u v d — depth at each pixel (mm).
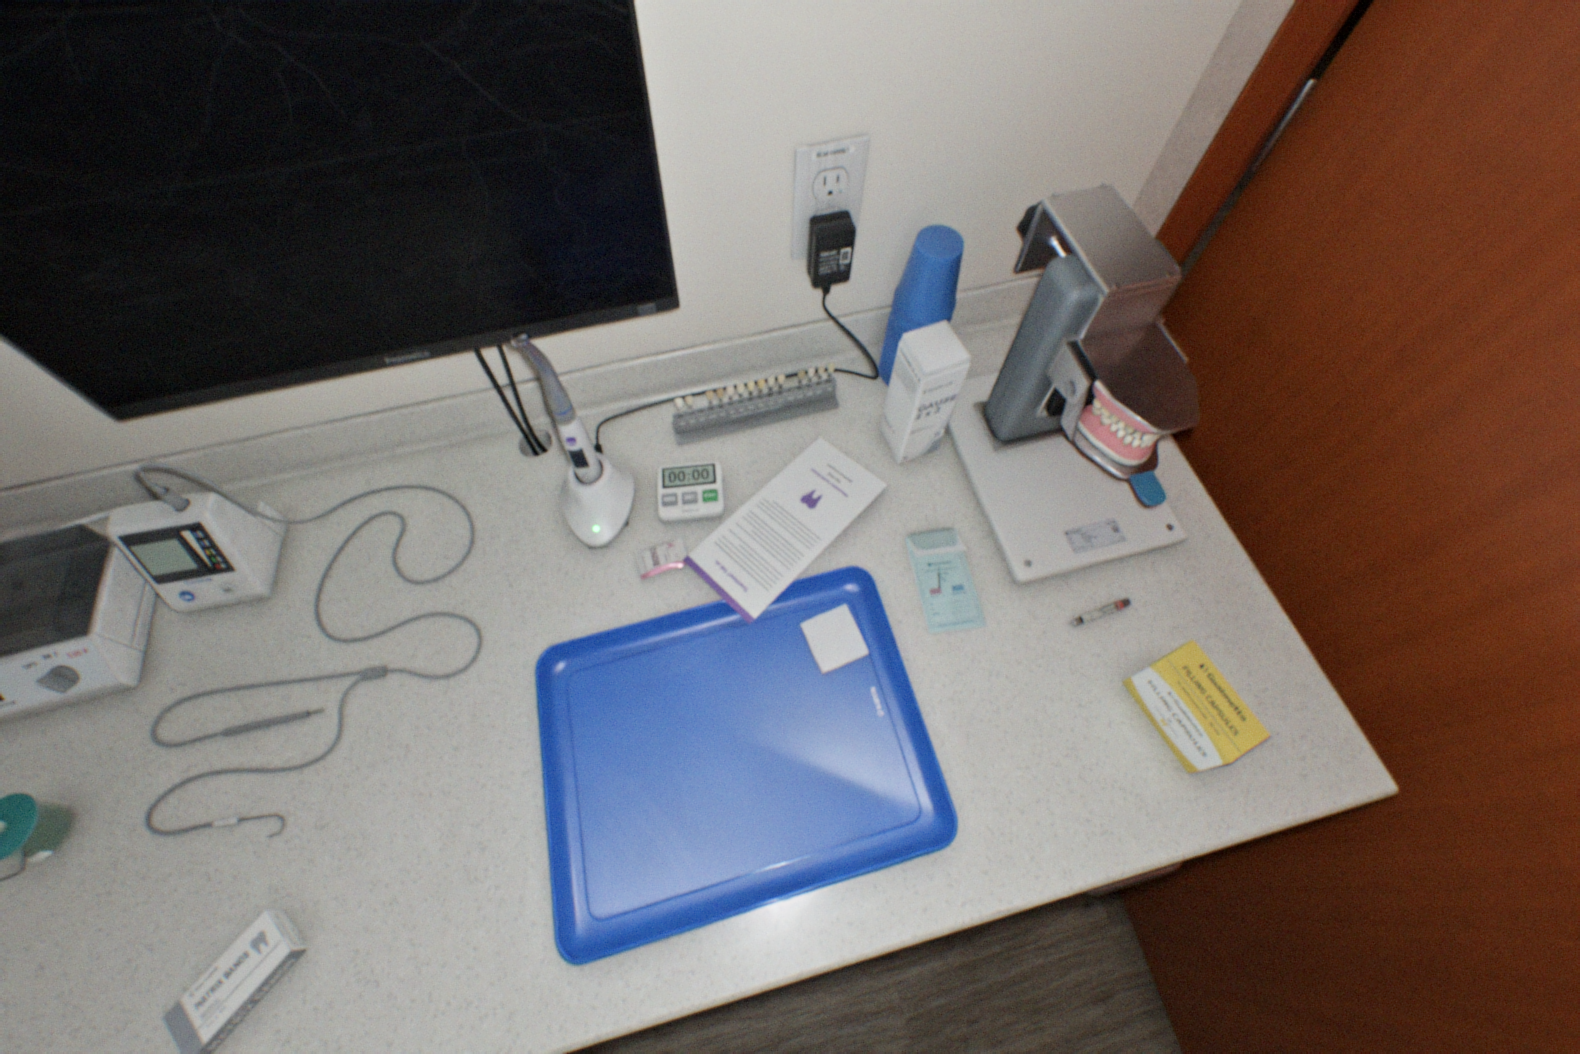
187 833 555
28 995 503
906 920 514
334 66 379
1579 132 472
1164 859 530
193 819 560
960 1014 1188
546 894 528
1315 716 581
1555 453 515
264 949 495
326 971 506
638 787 562
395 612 647
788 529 665
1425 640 633
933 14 498
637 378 740
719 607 626
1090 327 549
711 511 674
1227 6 551
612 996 495
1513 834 587
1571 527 513
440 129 421
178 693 613
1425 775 655
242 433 673
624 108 438
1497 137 517
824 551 669
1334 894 783
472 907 524
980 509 689
